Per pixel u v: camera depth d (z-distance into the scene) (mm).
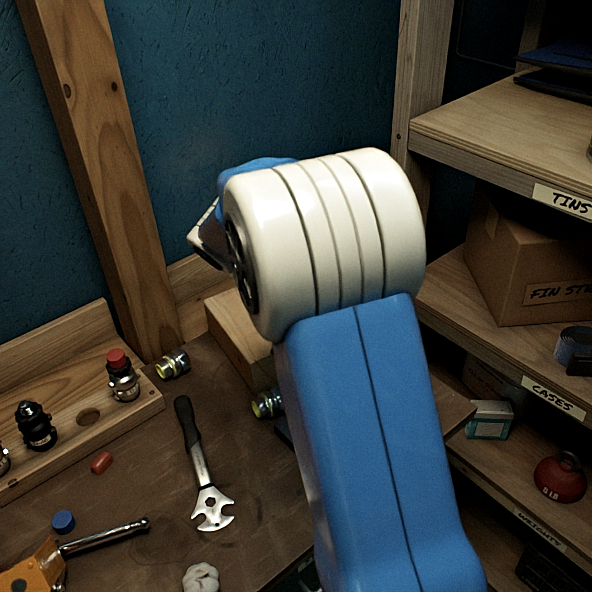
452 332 1156
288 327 299
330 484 304
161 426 1005
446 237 1788
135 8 923
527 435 1358
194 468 916
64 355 1139
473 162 930
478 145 907
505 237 1041
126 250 966
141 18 936
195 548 832
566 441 1339
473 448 1339
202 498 885
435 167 1687
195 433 956
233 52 1074
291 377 309
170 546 837
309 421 303
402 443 309
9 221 961
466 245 1257
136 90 990
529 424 1381
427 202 1161
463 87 1500
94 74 792
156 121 1043
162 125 1054
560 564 1494
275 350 335
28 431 898
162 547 836
